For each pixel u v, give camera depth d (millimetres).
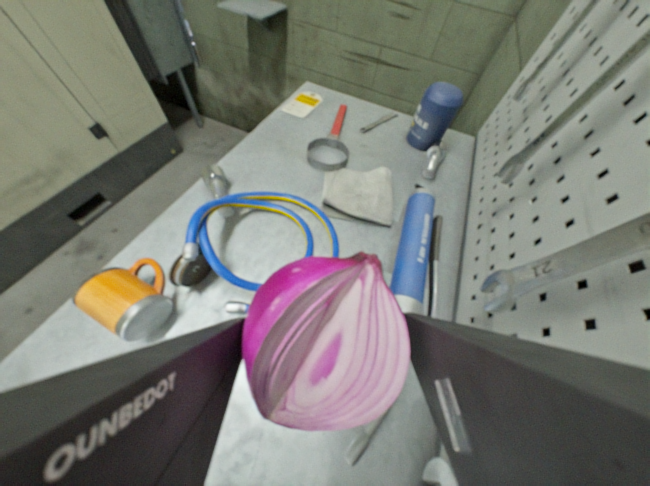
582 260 161
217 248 412
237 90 1630
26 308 1077
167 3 1293
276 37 1262
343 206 456
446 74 1095
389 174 524
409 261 375
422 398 325
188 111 1978
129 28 1188
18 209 1036
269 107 1636
